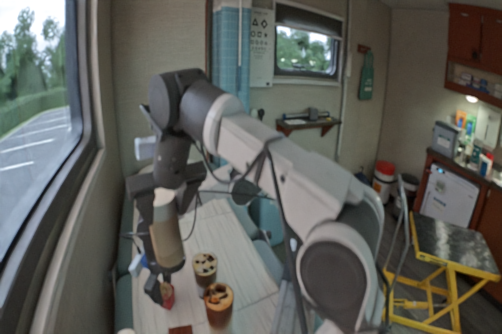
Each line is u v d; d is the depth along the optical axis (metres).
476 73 1.442
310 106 2.176
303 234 0.180
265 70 1.804
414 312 1.328
